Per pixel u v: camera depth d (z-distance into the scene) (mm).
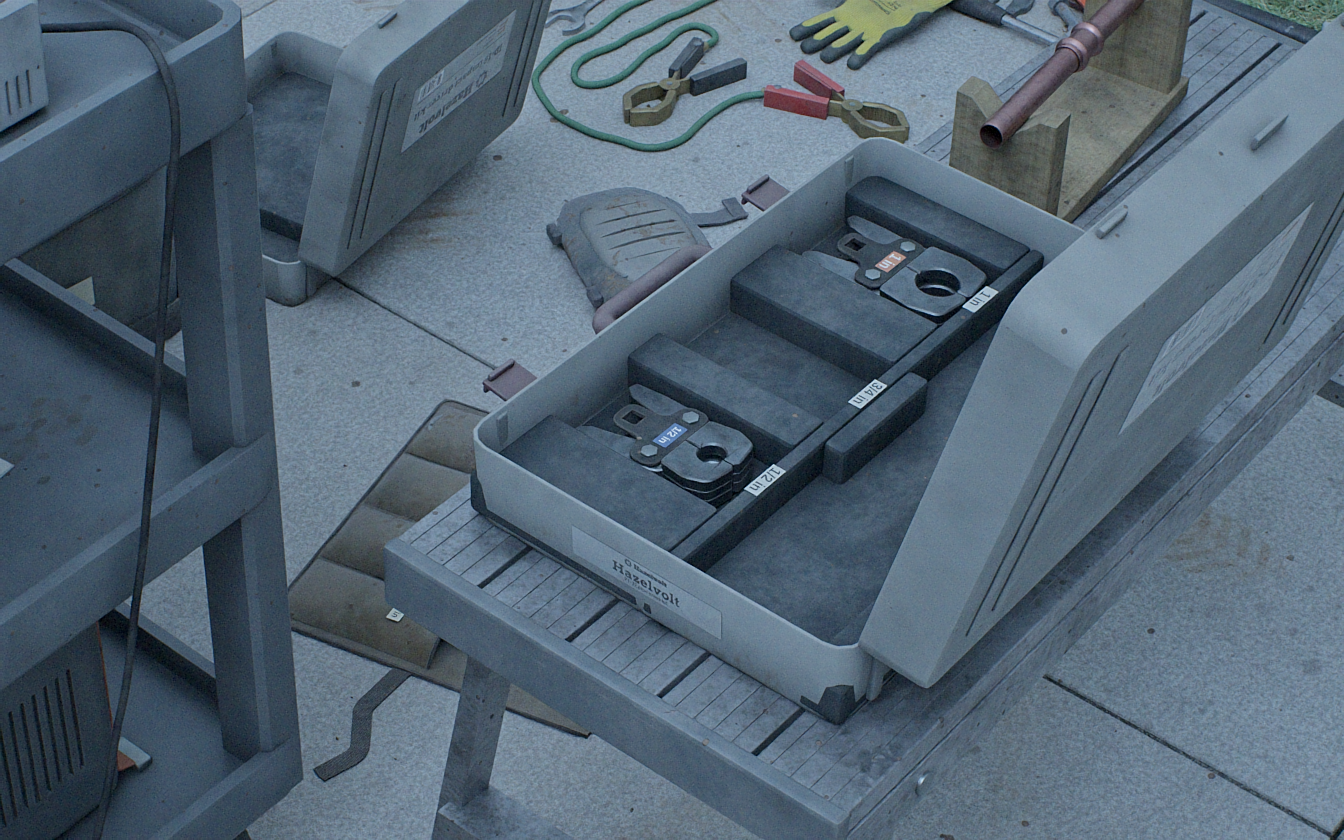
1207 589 2669
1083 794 2457
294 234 3030
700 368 2036
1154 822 2433
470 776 2107
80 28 1807
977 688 1851
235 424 1996
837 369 2089
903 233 2196
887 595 1706
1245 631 2626
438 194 3125
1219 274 1674
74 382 2104
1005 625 1894
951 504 1631
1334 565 2702
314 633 2573
